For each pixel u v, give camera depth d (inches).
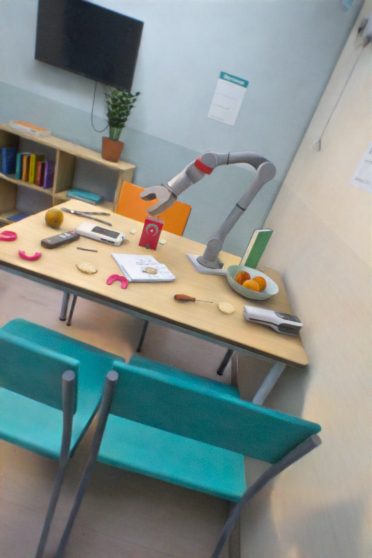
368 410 27.13
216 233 51.40
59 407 27.31
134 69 85.24
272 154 92.51
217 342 40.75
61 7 81.17
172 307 39.74
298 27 78.75
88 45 84.10
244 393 62.00
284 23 78.77
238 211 49.00
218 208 101.76
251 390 58.56
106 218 59.68
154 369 45.36
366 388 28.32
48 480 44.85
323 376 36.00
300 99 85.48
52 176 97.59
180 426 28.09
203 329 37.81
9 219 101.97
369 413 26.89
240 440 27.85
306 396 38.19
